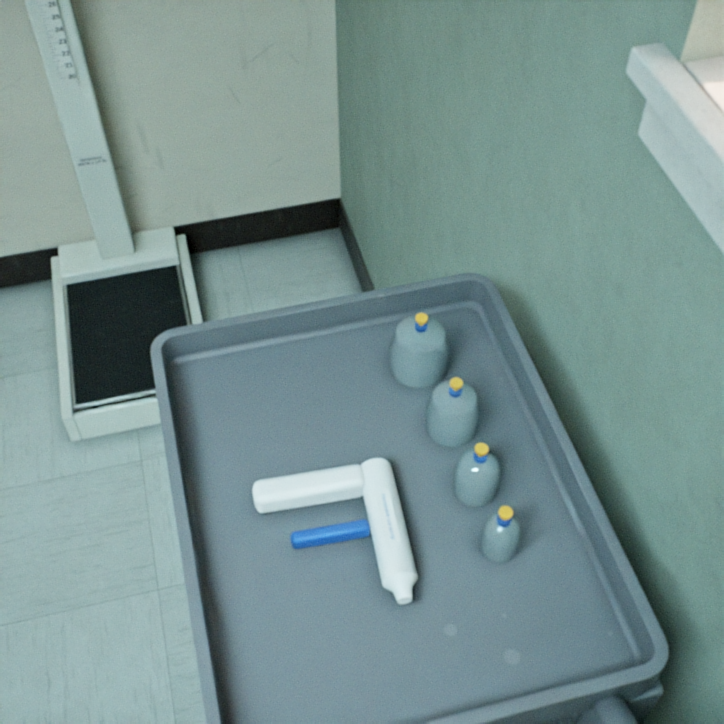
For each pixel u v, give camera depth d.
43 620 1.773
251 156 2.221
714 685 0.885
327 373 1.068
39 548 1.869
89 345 2.074
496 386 1.055
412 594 0.896
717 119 0.686
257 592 0.899
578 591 0.897
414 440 1.009
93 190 2.067
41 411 2.085
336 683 0.842
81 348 2.069
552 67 0.970
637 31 0.788
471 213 1.339
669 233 0.802
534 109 1.039
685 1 0.710
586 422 1.070
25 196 2.148
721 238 0.704
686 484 0.862
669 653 0.971
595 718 0.929
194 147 2.163
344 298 1.087
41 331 2.235
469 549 0.926
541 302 1.135
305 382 1.060
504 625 0.876
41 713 1.662
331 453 0.999
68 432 2.005
